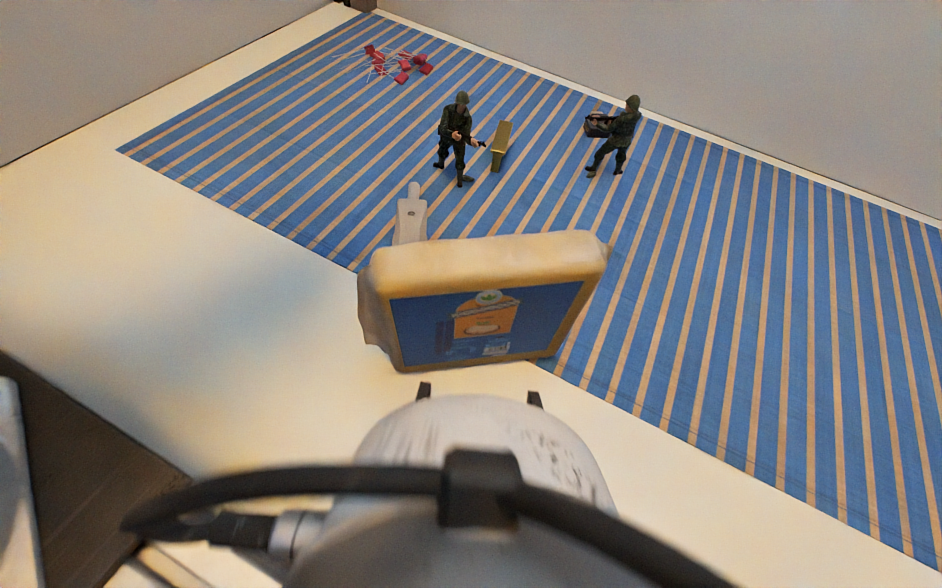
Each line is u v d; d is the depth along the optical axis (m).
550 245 0.195
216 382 0.258
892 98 0.392
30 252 0.293
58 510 0.175
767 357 0.317
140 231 0.314
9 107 0.322
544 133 0.448
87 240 0.304
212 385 0.256
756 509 0.254
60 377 0.248
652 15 0.431
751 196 0.430
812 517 0.255
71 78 0.348
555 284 0.198
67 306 0.274
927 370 0.329
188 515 0.054
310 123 0.410
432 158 0.402
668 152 0.456
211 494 0.052
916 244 0.418
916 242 0.420
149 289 0.288
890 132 0.412
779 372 0.311
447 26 0.544
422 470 0.055
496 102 0.471
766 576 0.234
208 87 0.424
